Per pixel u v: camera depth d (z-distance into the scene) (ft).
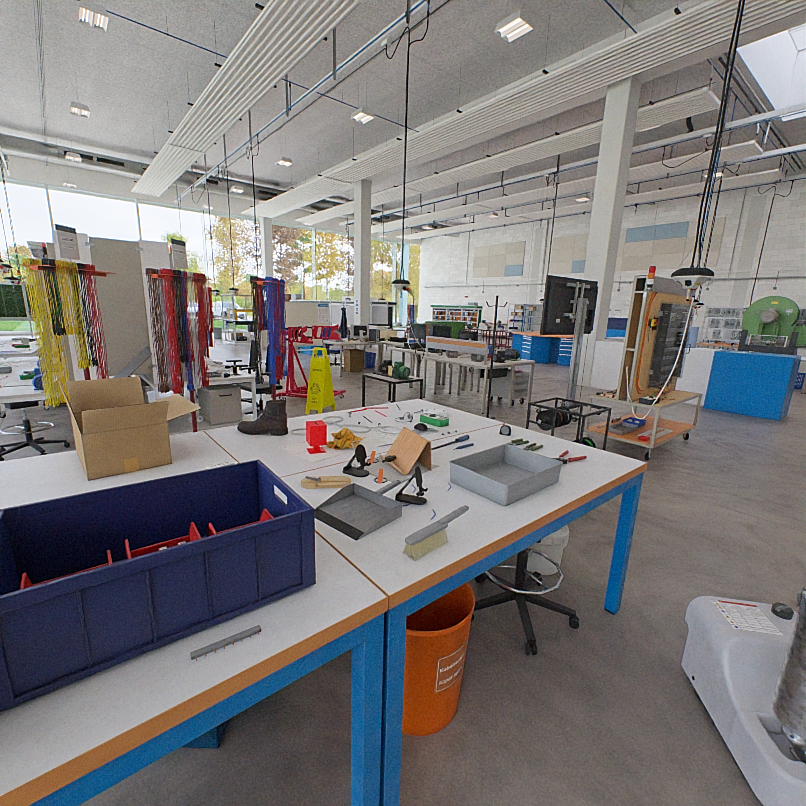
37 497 4.841
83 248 11.516
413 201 66.819
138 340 12.765
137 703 2.408
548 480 5.532
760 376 21.678
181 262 11.345
